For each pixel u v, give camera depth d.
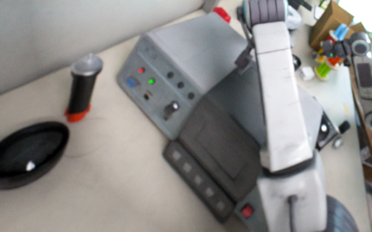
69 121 0.298
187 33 0.400
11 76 0.298
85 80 0.266
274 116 0.222
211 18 0.485
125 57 0.428
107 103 0.346
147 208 0.276
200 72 0.343
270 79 0.239
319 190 0.194
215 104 0.298
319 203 0.191
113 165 0.291
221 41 0.437
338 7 1.178
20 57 0.293
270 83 0.237
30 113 0.287
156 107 0.345
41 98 0.305
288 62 0.253
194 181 0.309
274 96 0.232
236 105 0.314
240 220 0.319
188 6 0.660
